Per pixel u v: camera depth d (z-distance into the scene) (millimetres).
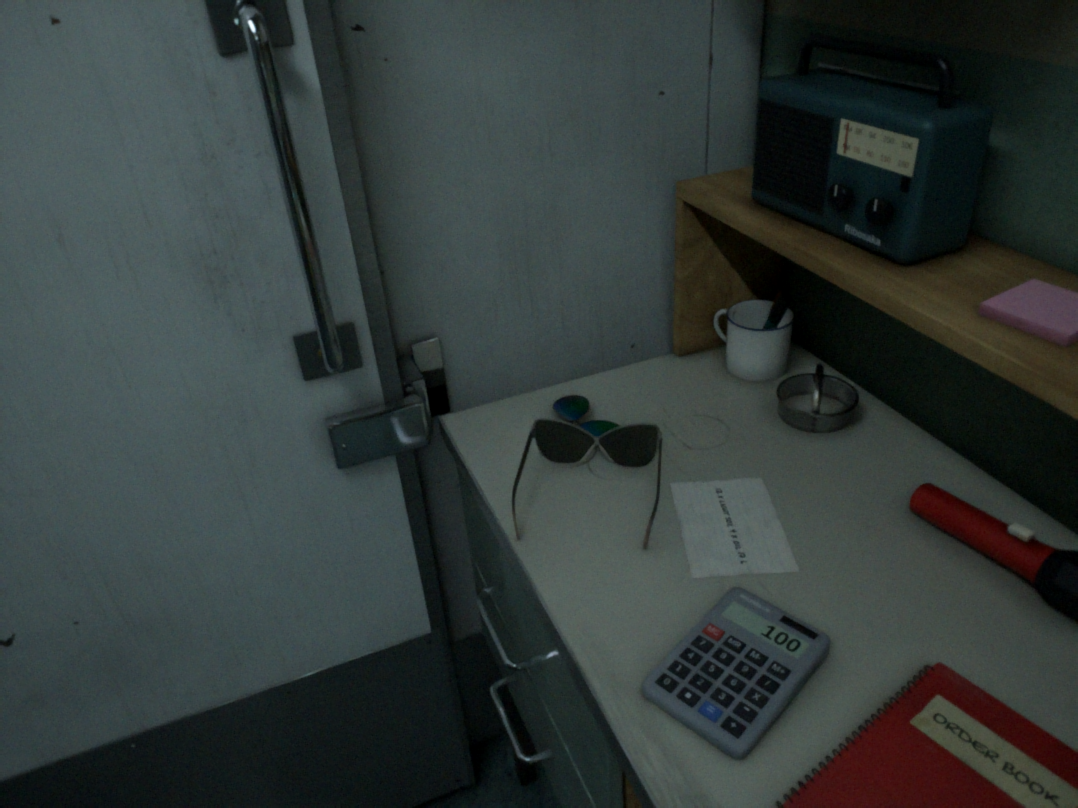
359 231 910
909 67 874
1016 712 650
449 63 947
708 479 939
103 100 762
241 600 1093
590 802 844
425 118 967
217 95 795
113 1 729
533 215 1079
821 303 1114
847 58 953
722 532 863
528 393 1121
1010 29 756
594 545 861
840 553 826
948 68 727
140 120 781
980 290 742
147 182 809
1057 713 660
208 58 778
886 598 773
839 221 844
